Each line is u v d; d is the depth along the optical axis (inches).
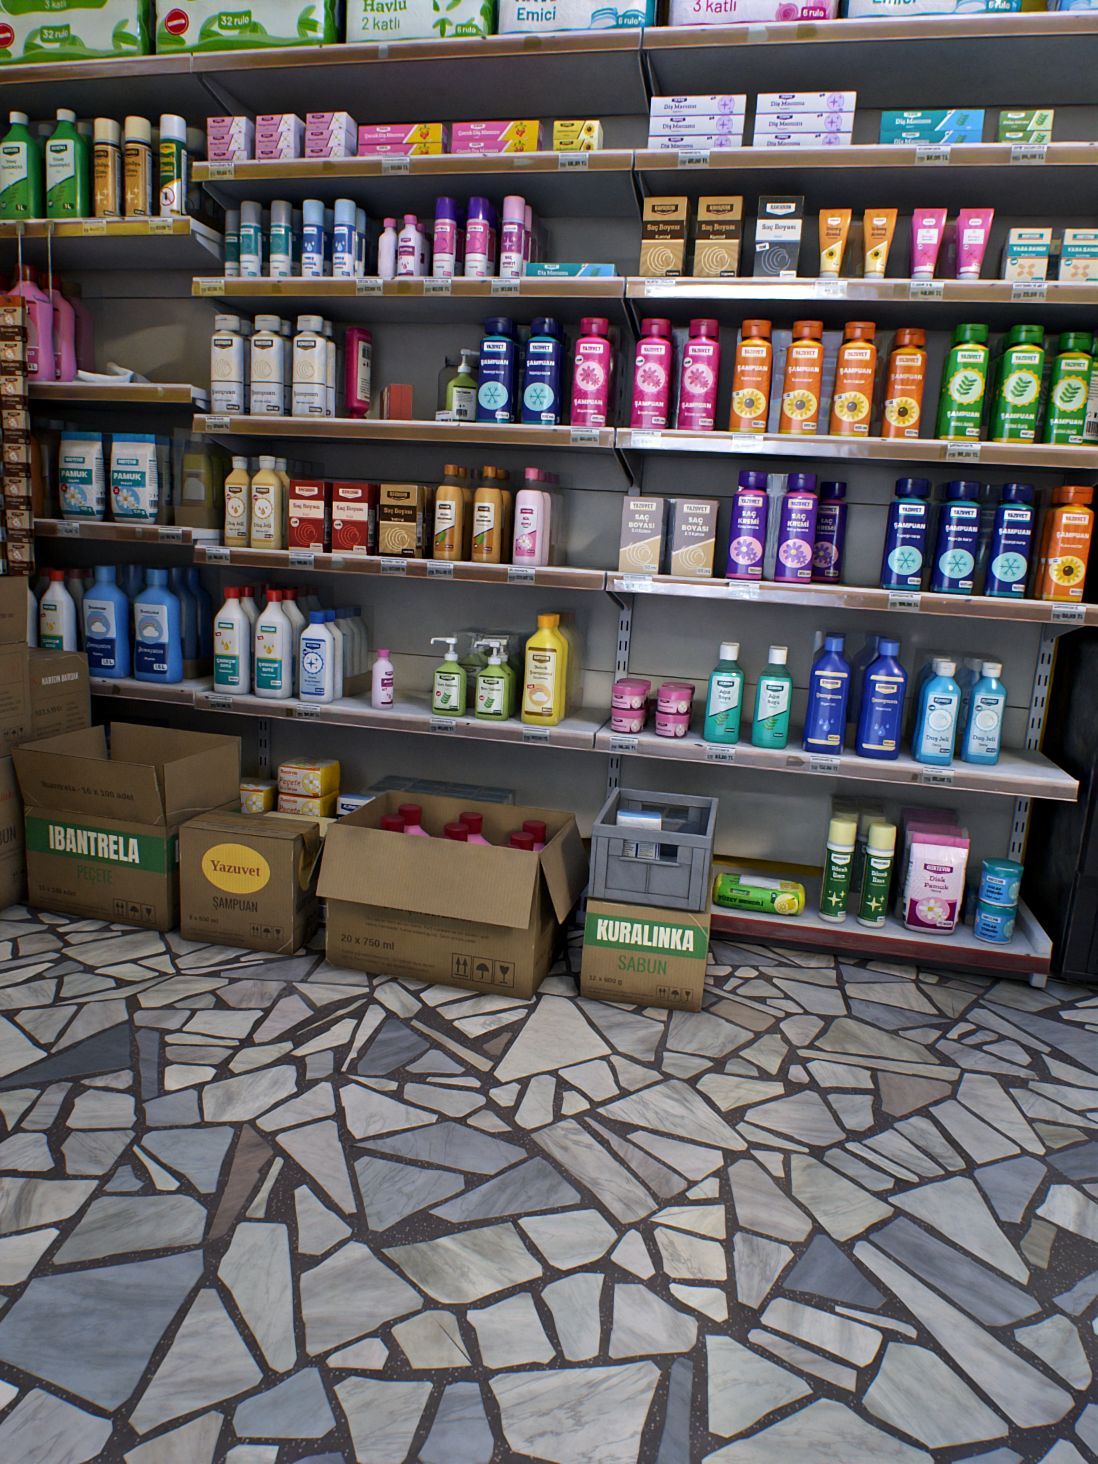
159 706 111.83
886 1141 59.73
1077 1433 40.02
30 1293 44.18
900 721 82.29
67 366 97.38
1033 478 87.76
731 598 81.86
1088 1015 77.95
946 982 82.76
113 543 109.48
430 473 100.02
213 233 90.25
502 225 82.42
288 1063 64.66
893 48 74.44
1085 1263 50.05
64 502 96.02
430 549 92.50
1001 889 82.18
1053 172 73.96
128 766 79.99
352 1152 55.86
